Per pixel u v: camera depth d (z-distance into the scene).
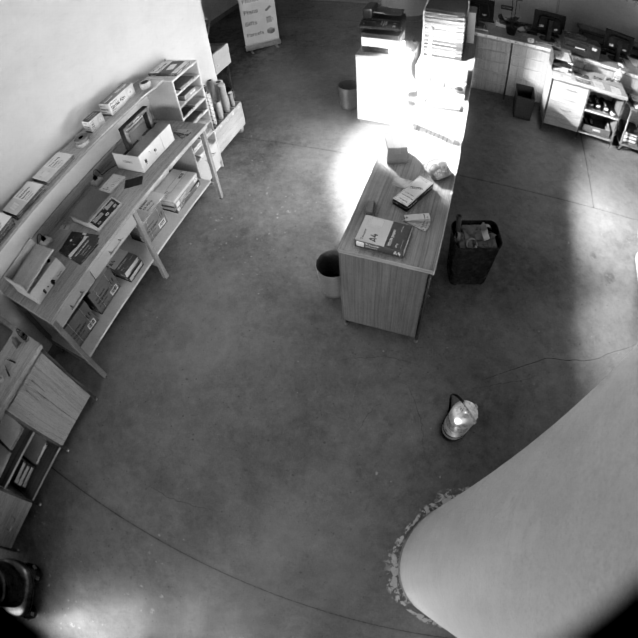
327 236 3.979
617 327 3.016
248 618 1.894
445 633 1.711
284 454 2.698
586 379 2.773
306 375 3.094
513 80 5.084
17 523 2.084
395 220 2.811
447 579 0.950
